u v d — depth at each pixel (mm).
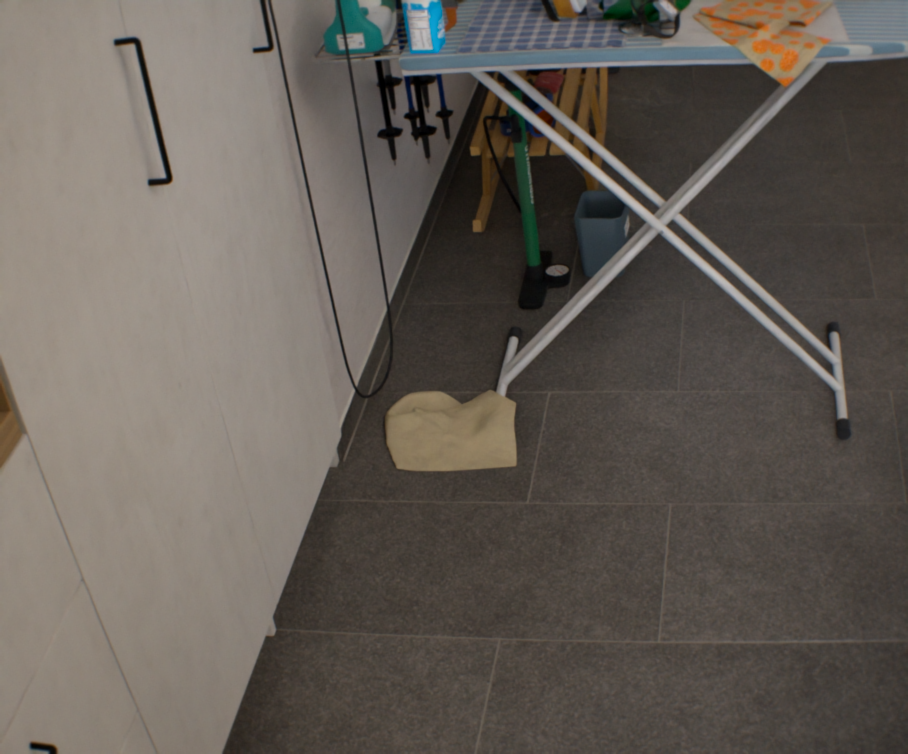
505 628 2392
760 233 3417
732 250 3363
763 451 2699
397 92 3335
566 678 2273
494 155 3226
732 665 2240
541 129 2565
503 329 3195
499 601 2451
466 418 2893
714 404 2850
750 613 2335
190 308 2038
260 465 2336
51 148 1597
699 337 3063
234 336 2219
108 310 1764
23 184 1532
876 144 3769
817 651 2234
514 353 3073
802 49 2239
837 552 2426
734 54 2268
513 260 3456
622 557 2503
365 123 3055
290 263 2494
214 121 2120
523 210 3226
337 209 2849
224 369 2175
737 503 2583
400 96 3365
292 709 2291
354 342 2974
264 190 2354
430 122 3686
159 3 1895
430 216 3645
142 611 1855
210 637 2098
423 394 2974
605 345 3085
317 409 2651
